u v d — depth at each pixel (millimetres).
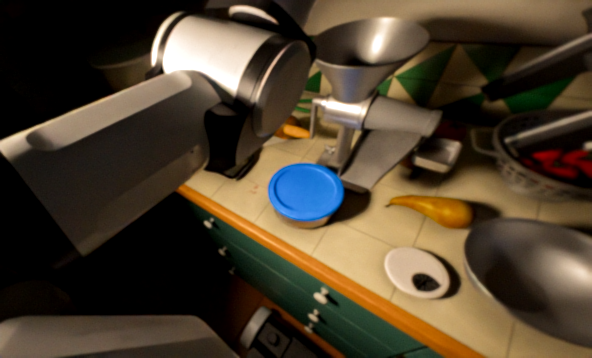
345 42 496
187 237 1532
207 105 188
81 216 138
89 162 140
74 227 137
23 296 125
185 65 211
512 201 510
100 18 1497
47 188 128
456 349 395
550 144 182
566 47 183
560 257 404
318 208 537
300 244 567
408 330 441
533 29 492
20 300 124
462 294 438
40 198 126
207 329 82
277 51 171
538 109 559
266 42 178
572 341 320
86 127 151
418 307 442
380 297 464
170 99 176
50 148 136
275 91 181
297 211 545
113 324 78
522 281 423
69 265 151
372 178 488
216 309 1337
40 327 71
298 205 554
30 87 1895
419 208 522
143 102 171
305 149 741
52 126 151
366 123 494
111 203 149
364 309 572
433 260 461
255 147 224
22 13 1688
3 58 1719
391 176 614
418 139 468
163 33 223
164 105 172
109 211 151
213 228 960
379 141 510
